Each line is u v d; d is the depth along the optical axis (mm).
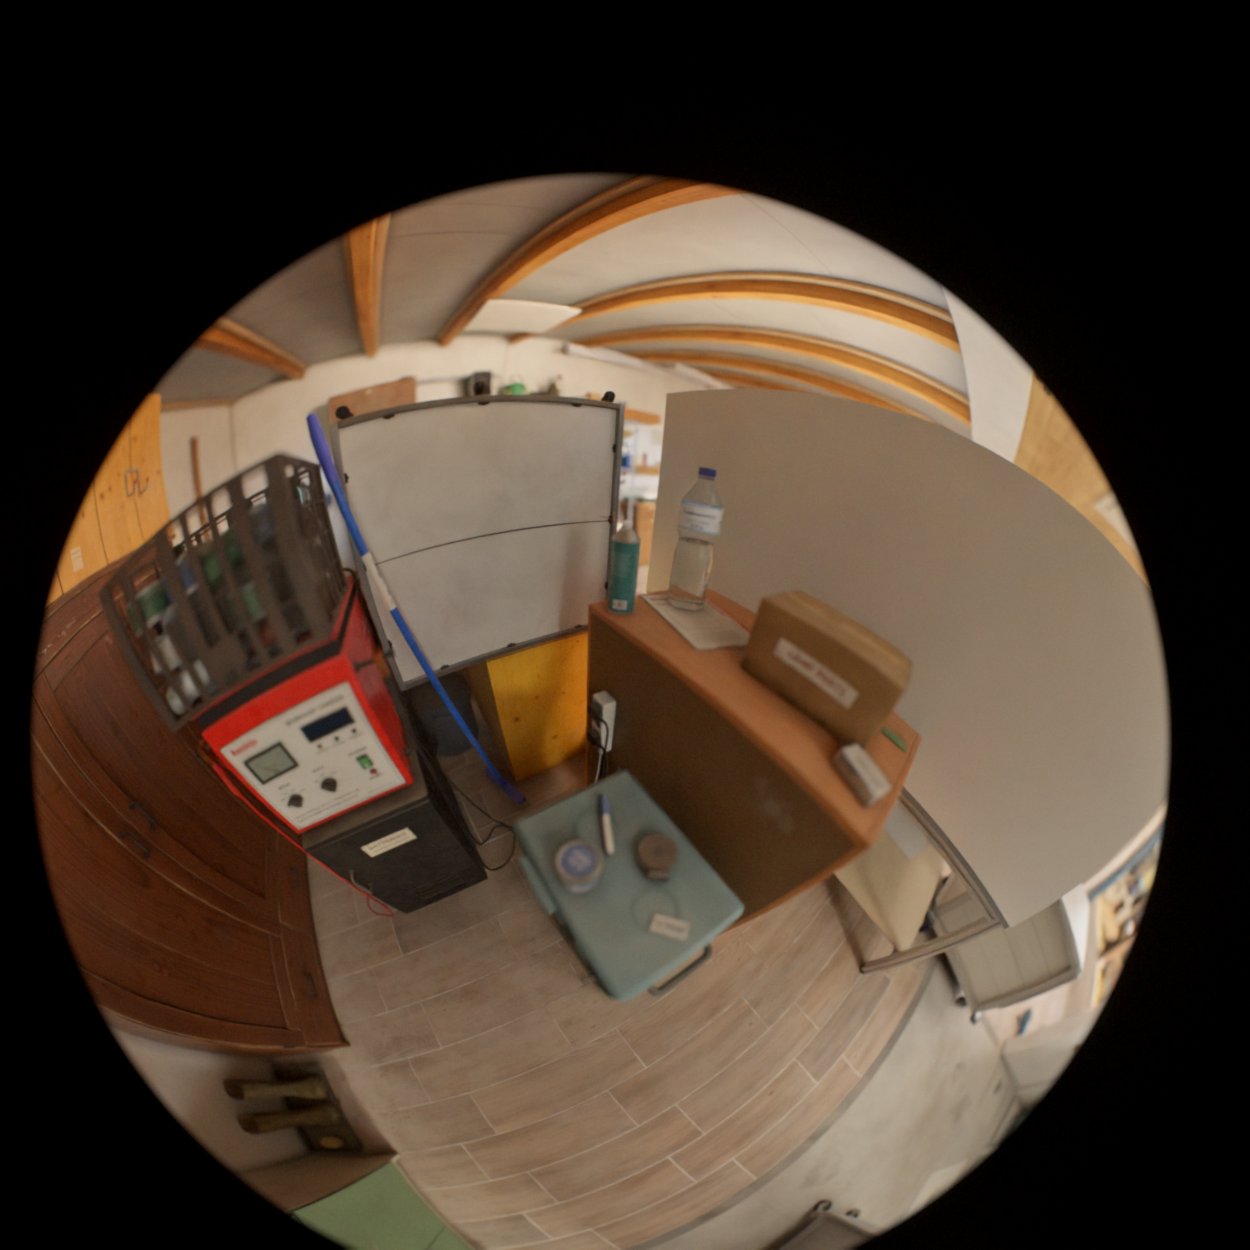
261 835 785
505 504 688
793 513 639
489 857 1256
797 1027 755
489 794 1472
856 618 628
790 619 470
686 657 627
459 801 1433
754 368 1196
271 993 422
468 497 624
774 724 504
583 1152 456
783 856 516
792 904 1127
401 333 745
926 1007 623
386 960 890
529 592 919
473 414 465
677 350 1475
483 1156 393
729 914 516
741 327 669
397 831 705
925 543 376
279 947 586
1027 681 252
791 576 746
